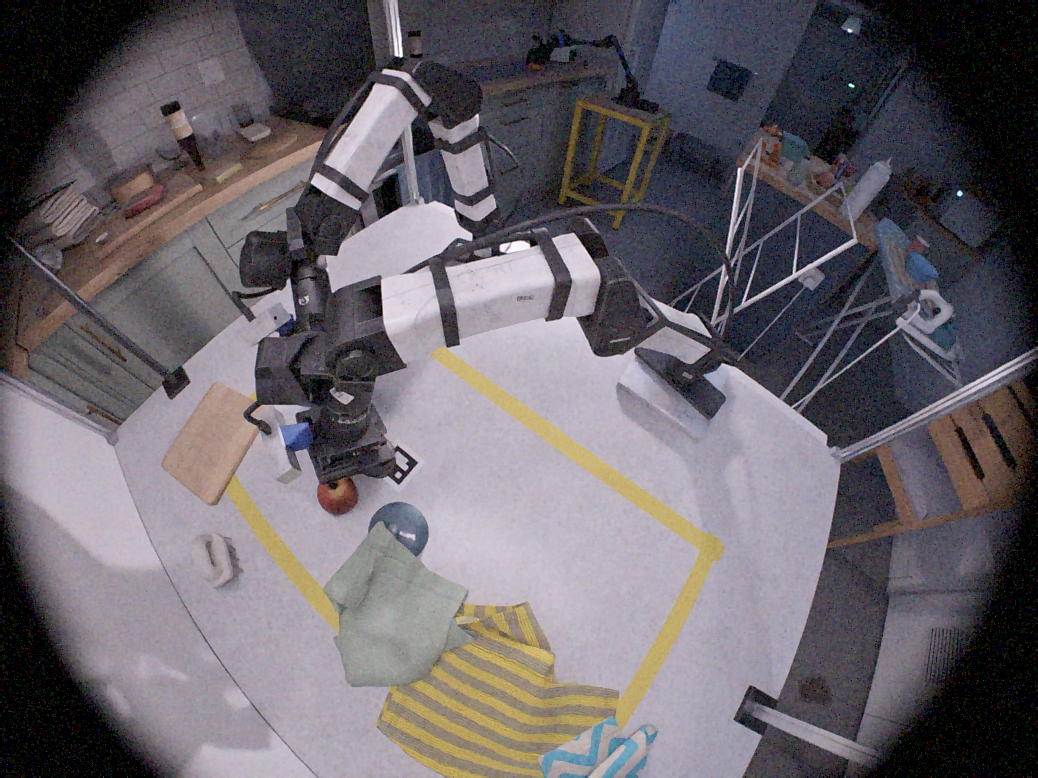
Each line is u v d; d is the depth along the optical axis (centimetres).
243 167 77.1
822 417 151.5
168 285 73.5
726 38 204.6
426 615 38.9
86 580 23.2
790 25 165.9
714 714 33.6
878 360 180.9
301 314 39.9
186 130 65.7
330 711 32.0
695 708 34.3
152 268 66.5
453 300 25.8
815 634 96.2
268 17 76.4
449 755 30.1
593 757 30.3
